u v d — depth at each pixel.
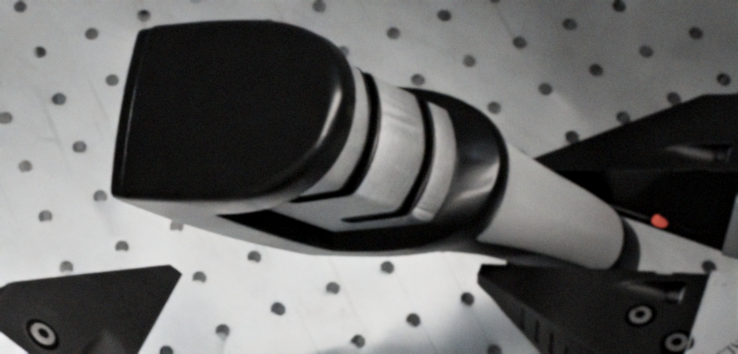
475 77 0.640
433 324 0.599
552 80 0.639
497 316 0.601
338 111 0.323
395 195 0.354
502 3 0.653
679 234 0.429
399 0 0.654
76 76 0.641
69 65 0.643
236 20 0.348
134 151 0.360
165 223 0.616
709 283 0.375
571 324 0.389
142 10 0.653
